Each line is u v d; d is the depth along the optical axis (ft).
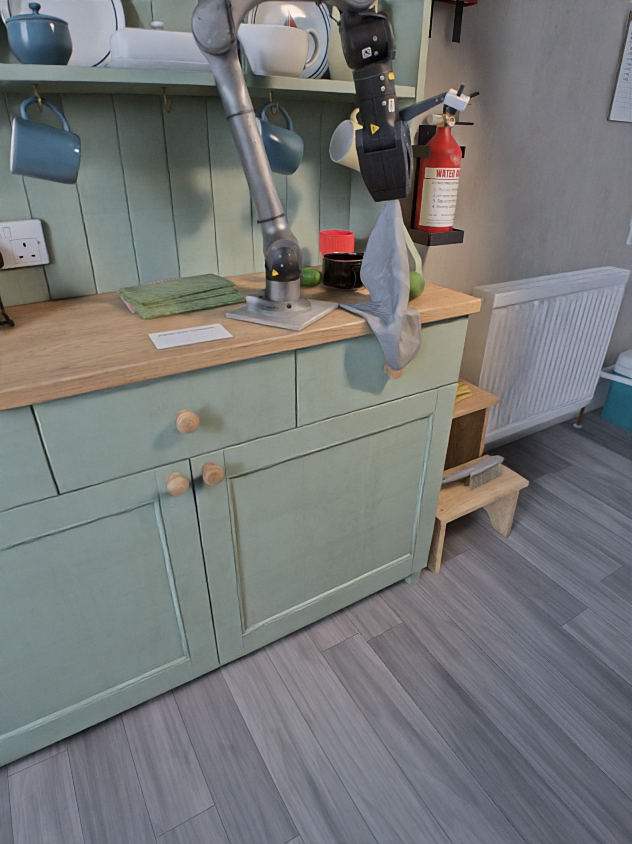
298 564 3.867
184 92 3.061
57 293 3.405
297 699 3.931
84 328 2.908
